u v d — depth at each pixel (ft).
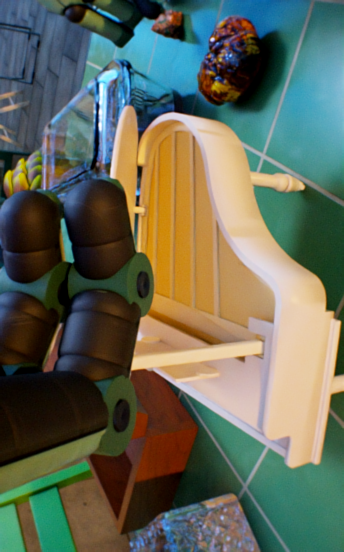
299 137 0.844
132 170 0.762
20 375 0.205
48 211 0.271
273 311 0.544
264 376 0.524
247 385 0.550
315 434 0.560
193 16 1.156
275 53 0.892
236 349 0.526
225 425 1.049
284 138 0.879
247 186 0.644
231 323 0.609
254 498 0.952
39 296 0.275
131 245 0.275
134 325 0.271
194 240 0.691
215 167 0.623
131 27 1.026
